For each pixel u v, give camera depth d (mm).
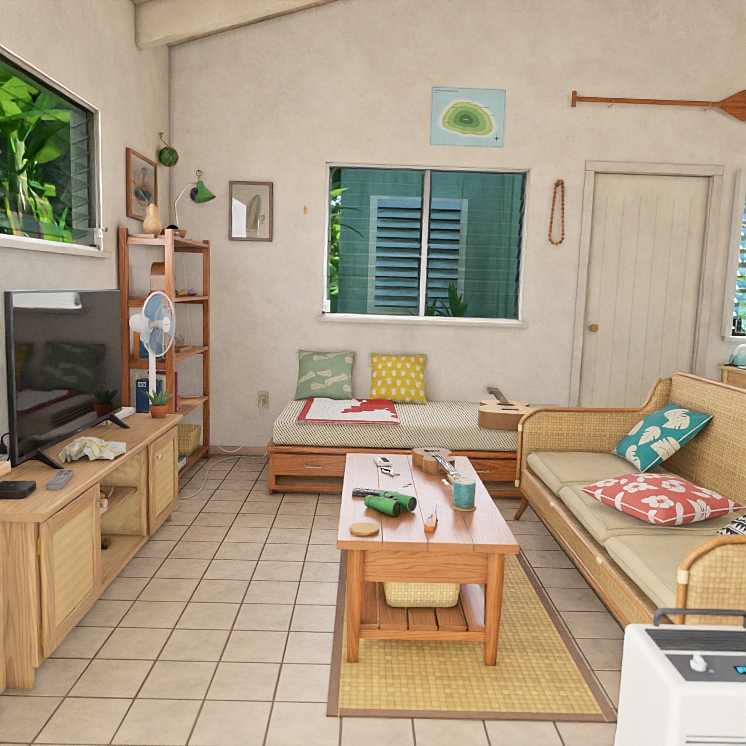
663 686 1284
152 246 4240
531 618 2527
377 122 4538
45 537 1976
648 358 4807
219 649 2256
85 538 2285
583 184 4608
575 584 2849
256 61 4478
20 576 1960
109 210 3516
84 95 3166
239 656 2218
